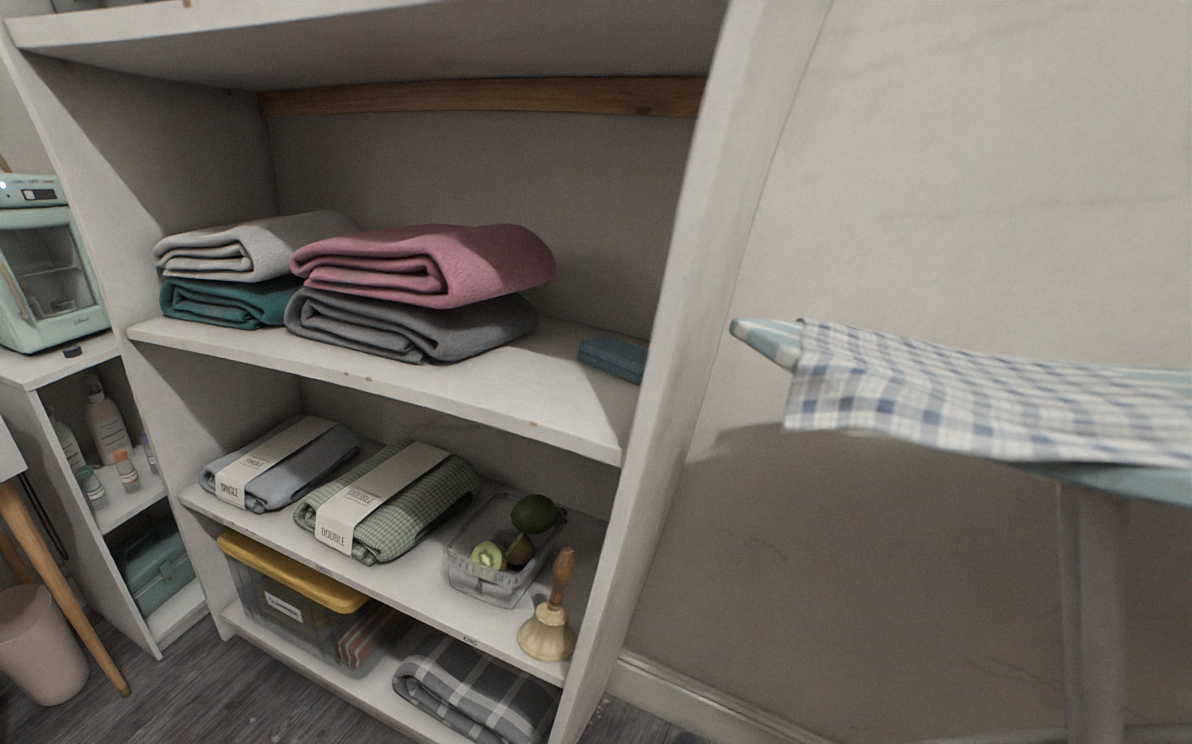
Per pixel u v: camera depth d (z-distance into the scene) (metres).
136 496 1.038
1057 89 0.402
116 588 1.058
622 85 0.518
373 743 1.090
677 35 0.356
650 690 1.114
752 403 0.686
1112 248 0.430
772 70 0.319
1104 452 0.270
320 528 0.849
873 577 0.723
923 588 0.685
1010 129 0.420
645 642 1.067
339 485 0.875
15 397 0.771
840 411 0.357
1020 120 0.416
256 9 0.370
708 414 0.732
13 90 0.812
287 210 0.873
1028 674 0.665
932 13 0.409
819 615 0.814
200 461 0.996
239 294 0.666
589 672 0.709
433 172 0.708
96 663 1.200
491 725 0.933
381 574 0.827
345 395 1.095
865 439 0.624
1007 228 0.449
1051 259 0.447
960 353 0.432
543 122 0.595
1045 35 0.393
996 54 0.406
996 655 0.675
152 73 0.595
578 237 0.671
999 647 0.666
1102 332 0.457
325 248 0.558
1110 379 0.381
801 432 0.669
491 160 0.657
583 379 0.578
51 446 0.803
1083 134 0.407
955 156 0.440
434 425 1.023
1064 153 0.415
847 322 0.558
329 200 0.821
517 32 0.369
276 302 0.673
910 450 0.598
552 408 0.516
